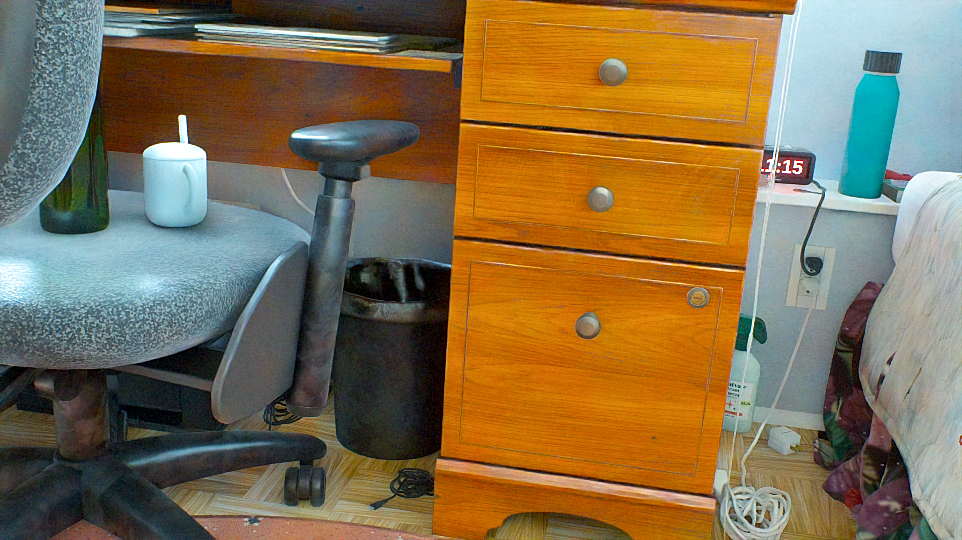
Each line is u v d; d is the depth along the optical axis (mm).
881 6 1664
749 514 1384
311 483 1316
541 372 1204
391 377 1436
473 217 1163
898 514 1217
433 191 1731
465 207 1163
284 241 1107
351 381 1462
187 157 1081
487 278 1183
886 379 1273
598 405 1202
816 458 1559
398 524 1315
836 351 1572
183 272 952
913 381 1182
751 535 1292
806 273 1580
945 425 1057
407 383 1444
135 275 927
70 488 1097
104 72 1686
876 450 1300
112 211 1175
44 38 721
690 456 1199
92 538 1223
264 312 962
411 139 1097
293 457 1307
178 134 1692
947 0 1642
